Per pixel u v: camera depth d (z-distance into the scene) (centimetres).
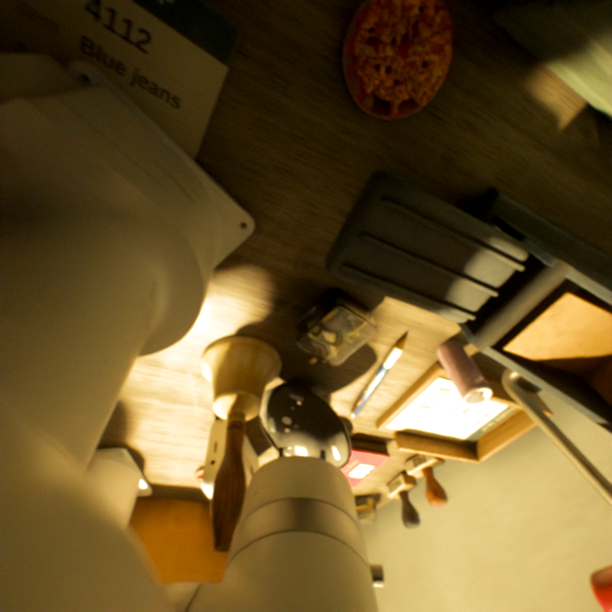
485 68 19.0
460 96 19.8
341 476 21.8
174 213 15.7
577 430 38.4
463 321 21.9
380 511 64.4
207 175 20.8
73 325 10.7
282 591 12.6
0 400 8.1
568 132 21.7
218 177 21.4
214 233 20.8
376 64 17.7
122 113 17.1
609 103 18.5
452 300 20.5
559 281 18.3
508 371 24.4
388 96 18.7
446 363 32.5
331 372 35.1
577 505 36.3
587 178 23.9
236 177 21.5
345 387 37.0
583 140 22.1
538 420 22.5
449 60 17.9
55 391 9.4
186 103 18.6
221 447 34.7
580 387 23.1
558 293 28.2
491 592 41.7
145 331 15.3
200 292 17.9
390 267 18.5
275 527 15.5
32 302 10.1
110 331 12.1
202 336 30.1
